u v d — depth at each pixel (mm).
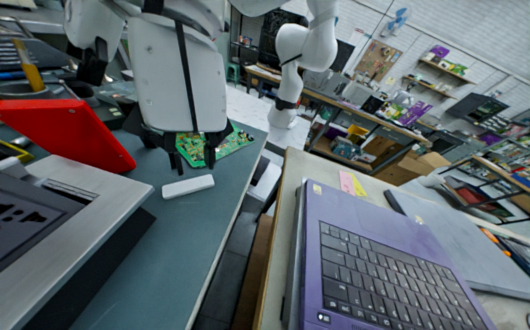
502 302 245
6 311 64
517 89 2377
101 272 114
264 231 699
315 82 1131
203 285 143
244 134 357
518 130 2643
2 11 461
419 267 190
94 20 187
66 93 291
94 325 104
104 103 304
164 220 174
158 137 144
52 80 298
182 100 131
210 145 192
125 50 1135
